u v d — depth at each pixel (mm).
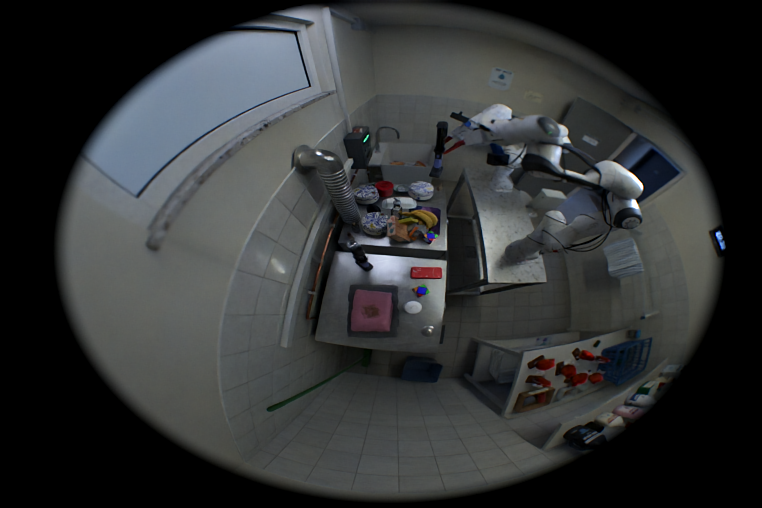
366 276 914
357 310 728
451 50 531
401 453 285
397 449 319
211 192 278
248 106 282
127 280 112
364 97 954
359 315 714
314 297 899
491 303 1718
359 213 1034
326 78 440
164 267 192
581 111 628
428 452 285
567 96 643
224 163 281
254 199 423
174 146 166
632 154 1216
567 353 690
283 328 587
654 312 442
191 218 245
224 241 348
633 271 711
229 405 213
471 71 752
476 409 692
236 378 299
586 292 1427
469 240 2058
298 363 681
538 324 1561
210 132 229
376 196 1071
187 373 166
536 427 313
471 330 1599
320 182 782
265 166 420
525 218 1036
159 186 168
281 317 597
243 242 415
